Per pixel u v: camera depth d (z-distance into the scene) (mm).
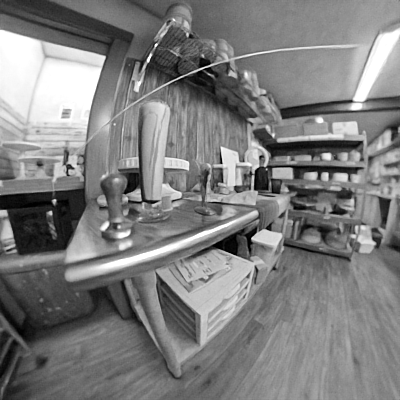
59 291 410
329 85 984
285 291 871
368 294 472
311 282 888
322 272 972
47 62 468
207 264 643
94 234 159
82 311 495
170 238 178
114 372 247
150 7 401
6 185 256
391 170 1201
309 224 1936
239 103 1135
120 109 551
